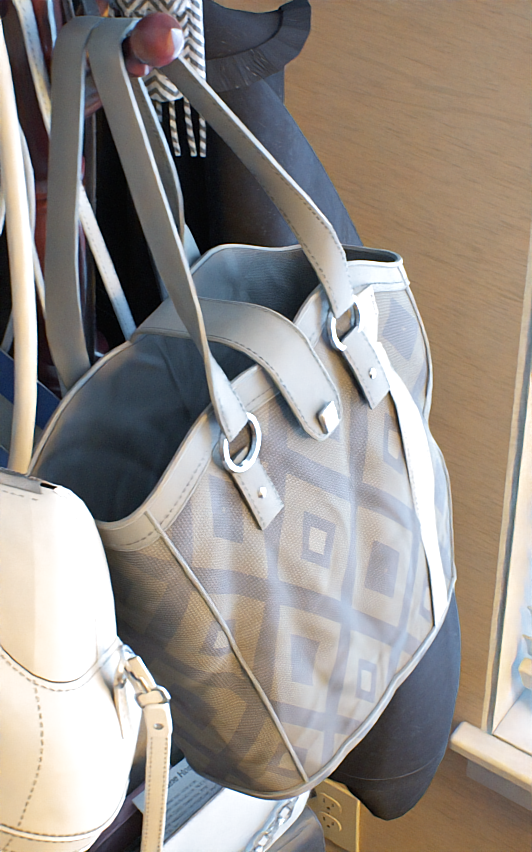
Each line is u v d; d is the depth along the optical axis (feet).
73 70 2.937
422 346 3.574
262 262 3.626
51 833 2.879
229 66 3.360
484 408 5.120
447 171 4.649
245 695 3.347
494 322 4.884
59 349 3.233
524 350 4.885
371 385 3.401
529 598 5.810
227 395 3.083
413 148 4.672
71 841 2.908
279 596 3.284
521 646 5.962
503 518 5.368
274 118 3.518
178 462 3.041
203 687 3.319
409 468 3.553
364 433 3.426
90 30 2.919
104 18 2.945
